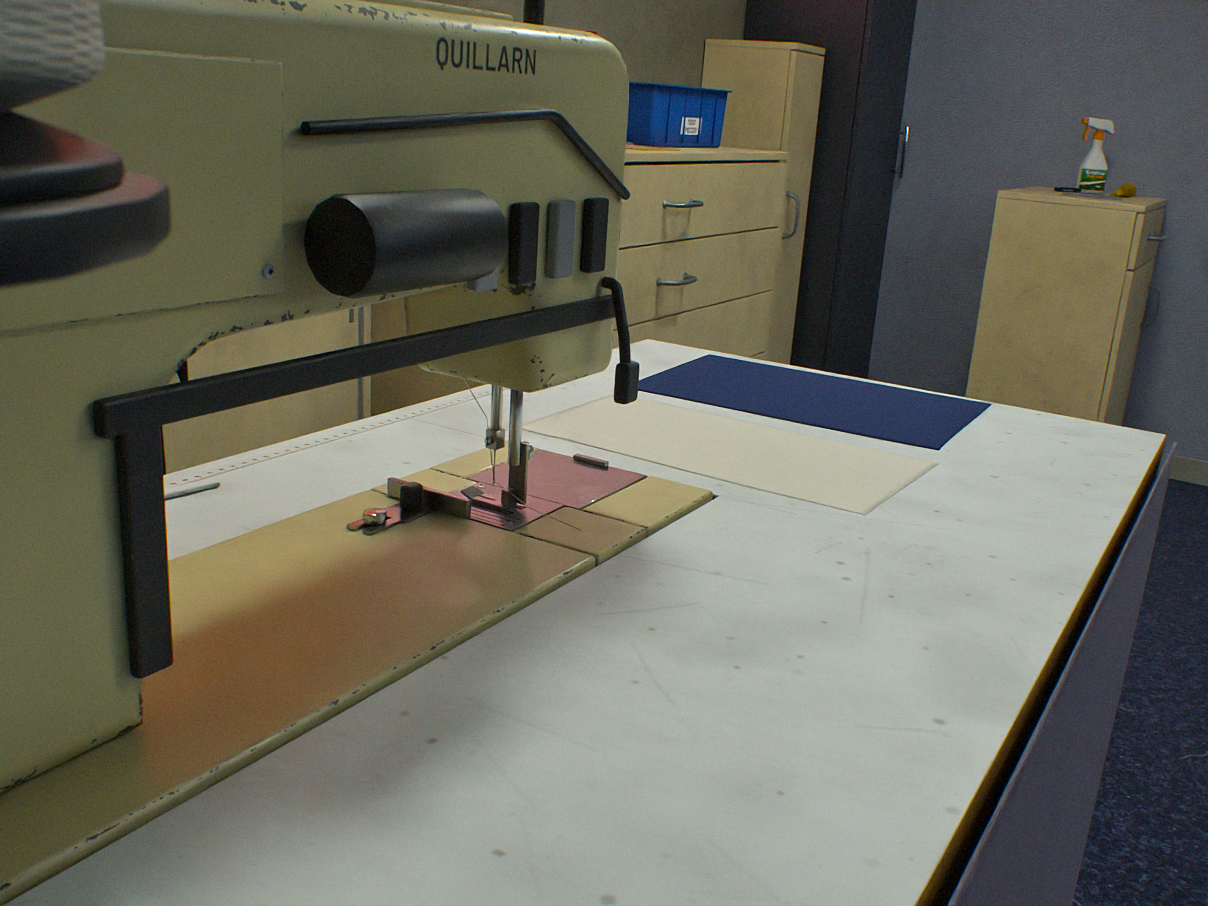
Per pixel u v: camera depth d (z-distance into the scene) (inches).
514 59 22.15
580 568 25.65
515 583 24.39
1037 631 24.17
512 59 22.12
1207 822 72.23
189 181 16.13
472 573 24.75
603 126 25.41
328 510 27.80
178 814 16.23
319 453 32.51
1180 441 144.65
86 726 16.73
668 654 22.05
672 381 43.64
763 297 121.99
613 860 15.93
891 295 159.91
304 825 16.20
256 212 17.29
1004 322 131.76
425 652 21.22
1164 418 145.04
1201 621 102.84
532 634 22.49
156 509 16.70
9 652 15.38
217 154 16.45
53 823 15.57
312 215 18.10
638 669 21.39
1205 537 124.98
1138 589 39.57
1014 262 129.71
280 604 22.64
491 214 20.05
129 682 17.27
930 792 18.06
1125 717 84.82
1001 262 130.45
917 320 158.79
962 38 147.49
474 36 21.11
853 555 27.69
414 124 19.69
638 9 122.12
